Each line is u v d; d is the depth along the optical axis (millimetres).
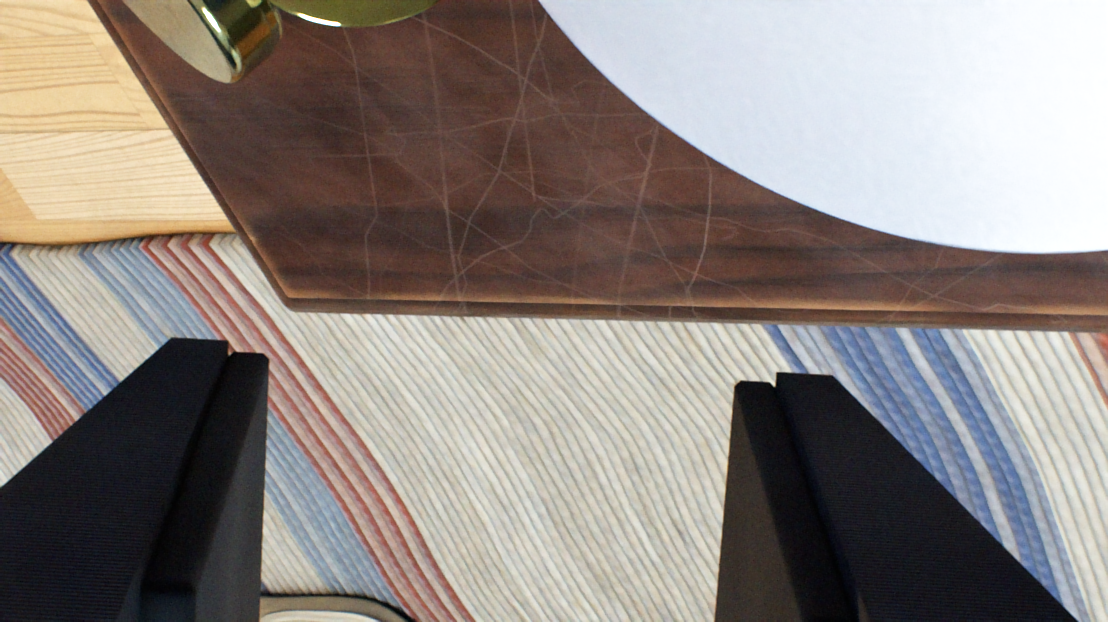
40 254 1531
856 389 1310
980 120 370
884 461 116
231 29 420
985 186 380
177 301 1505
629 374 1379
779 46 375
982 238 388
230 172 510
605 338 1363
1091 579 1351
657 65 388
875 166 386
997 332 1233
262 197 511
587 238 479
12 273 1557
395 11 416
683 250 470
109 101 1407
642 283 482
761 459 117
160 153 1423
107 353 1581
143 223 1480
